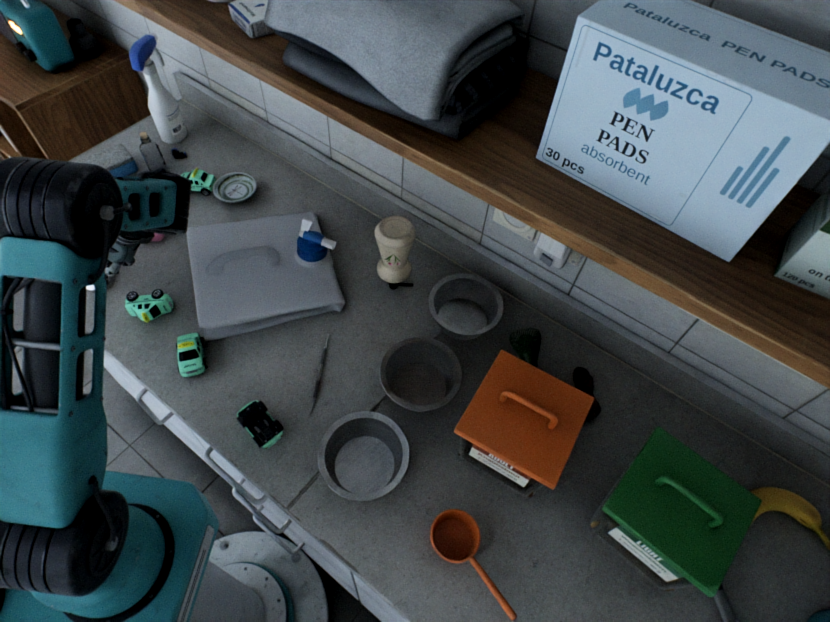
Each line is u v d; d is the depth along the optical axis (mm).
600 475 889
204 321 961
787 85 451
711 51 477
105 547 631
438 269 1125
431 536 790
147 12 810
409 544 814
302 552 1578
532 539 826
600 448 915
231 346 997
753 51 480
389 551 807
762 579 809
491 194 610
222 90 1306
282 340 1009
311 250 1045
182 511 822
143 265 1096
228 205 1204
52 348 564
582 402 821
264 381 959
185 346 940
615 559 815
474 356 1008
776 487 890
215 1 816
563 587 790
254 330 1014
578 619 767
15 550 583
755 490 858
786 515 865
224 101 1306
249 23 745
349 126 689
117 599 691
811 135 440
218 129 1354
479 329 981
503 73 652
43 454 561
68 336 560
